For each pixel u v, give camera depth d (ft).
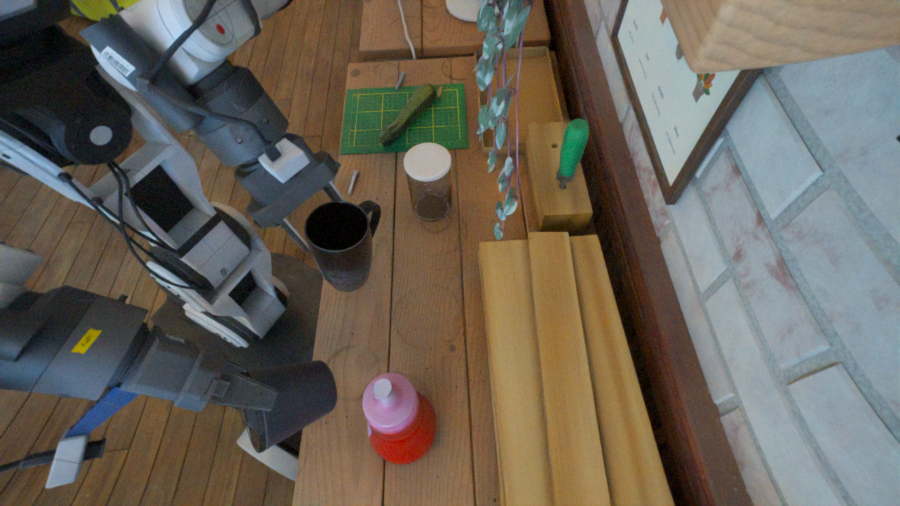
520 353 1.909
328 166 1.867
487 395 2.034
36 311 1.329
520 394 1.823
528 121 2.896
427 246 2.457
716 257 1.600
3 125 2.156
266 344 4.491
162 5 1.385
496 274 2.108
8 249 1.340
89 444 1.460
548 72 3.120
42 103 2.060
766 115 1.332
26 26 1.876
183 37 1.389
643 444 1.715
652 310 1.876
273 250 5.729
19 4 1.802
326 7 8.405
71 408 4.845
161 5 1.387
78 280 5.627
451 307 2.261
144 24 1.424
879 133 1.042
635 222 2.086
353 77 3.208
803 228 1.222
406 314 2.253
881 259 1.047
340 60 7.621
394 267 2.398
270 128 1.657
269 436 1.609
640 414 1.769
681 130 1.750
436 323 2.221
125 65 1.373
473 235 2.481
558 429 1.702
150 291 5.504
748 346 1.454
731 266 1.531
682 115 1.740
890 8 0.402
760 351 1.407
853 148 1.089
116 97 2.369
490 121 0.931
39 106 2.061
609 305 2.005
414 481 1.873
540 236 2.144
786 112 1.278
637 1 2.112
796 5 0.388
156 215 2.823
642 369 2.179
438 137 2.864
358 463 1.918
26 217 6.147
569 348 1.858
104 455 4.591
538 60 3.192
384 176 2.731
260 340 4.516
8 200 6.300
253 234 3.381
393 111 3.002
